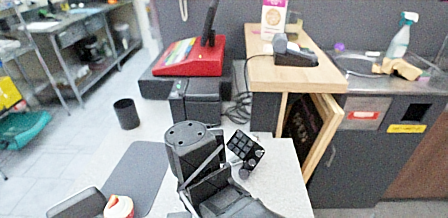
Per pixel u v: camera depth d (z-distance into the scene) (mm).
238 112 934
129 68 3415
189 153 264
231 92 982
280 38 727
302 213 569
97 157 711
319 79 695
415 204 1584
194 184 272
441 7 1202
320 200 1481
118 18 3881
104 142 769
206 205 264
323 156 1221
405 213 1527
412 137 1134
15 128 1962
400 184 1443
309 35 1311
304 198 605
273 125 810
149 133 813
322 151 1092
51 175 1734
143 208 567
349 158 1230
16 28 2047
